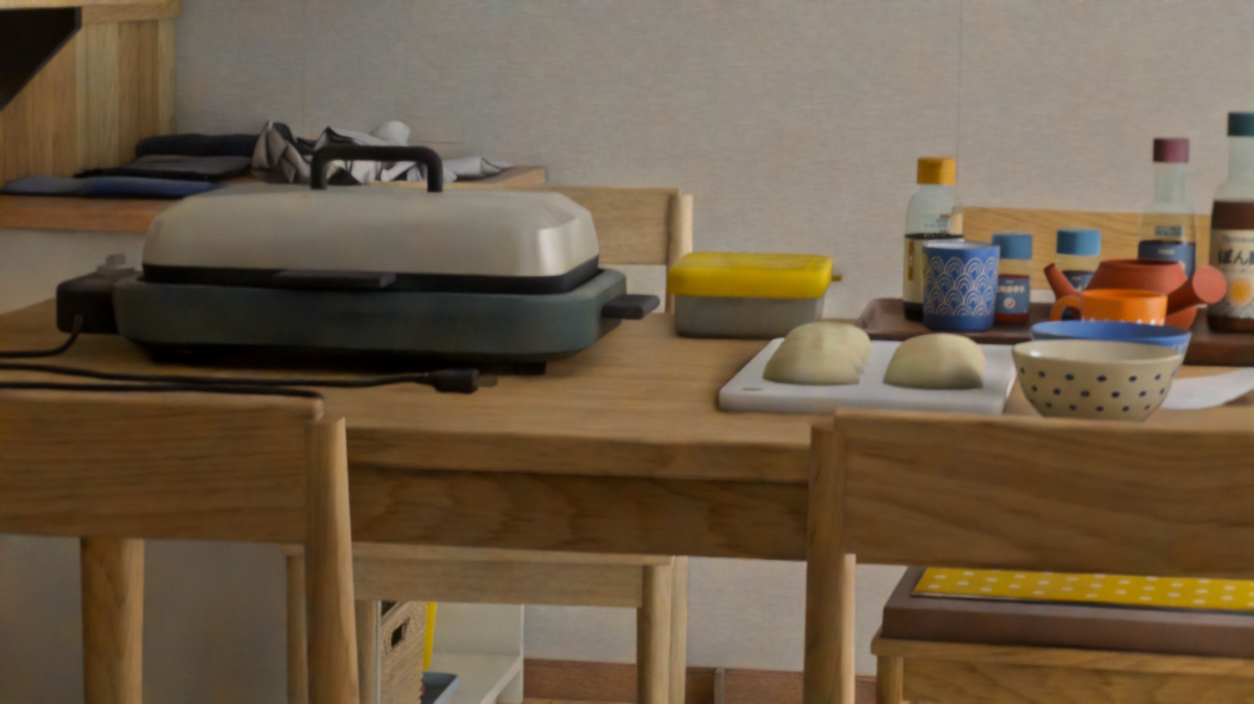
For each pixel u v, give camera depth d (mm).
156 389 2430
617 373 2583
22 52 3485
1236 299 2860
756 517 2292
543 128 4463
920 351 2474
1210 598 3020
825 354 2424
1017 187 4372
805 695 1872
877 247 4411
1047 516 1818
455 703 4215
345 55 4494
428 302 2532
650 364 2643
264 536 1851
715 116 4424
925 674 2998
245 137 4254
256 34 4510
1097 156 4351
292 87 4511
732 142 4425
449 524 2328
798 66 4399
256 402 1834
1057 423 1805
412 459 2264
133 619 3064
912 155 4389
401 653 3836
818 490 1836
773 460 2225
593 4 4432
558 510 2314
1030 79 4352
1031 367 2227
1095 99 4342
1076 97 4346
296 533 1848
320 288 2570
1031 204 4372
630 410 2372
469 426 2279
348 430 2270
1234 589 3066
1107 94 4339
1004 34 4351
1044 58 4346
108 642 3059
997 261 2769
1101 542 1816
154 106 4431
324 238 2567
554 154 4465
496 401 2409
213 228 2581
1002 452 1813
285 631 3613
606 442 2241
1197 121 4325
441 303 2530
